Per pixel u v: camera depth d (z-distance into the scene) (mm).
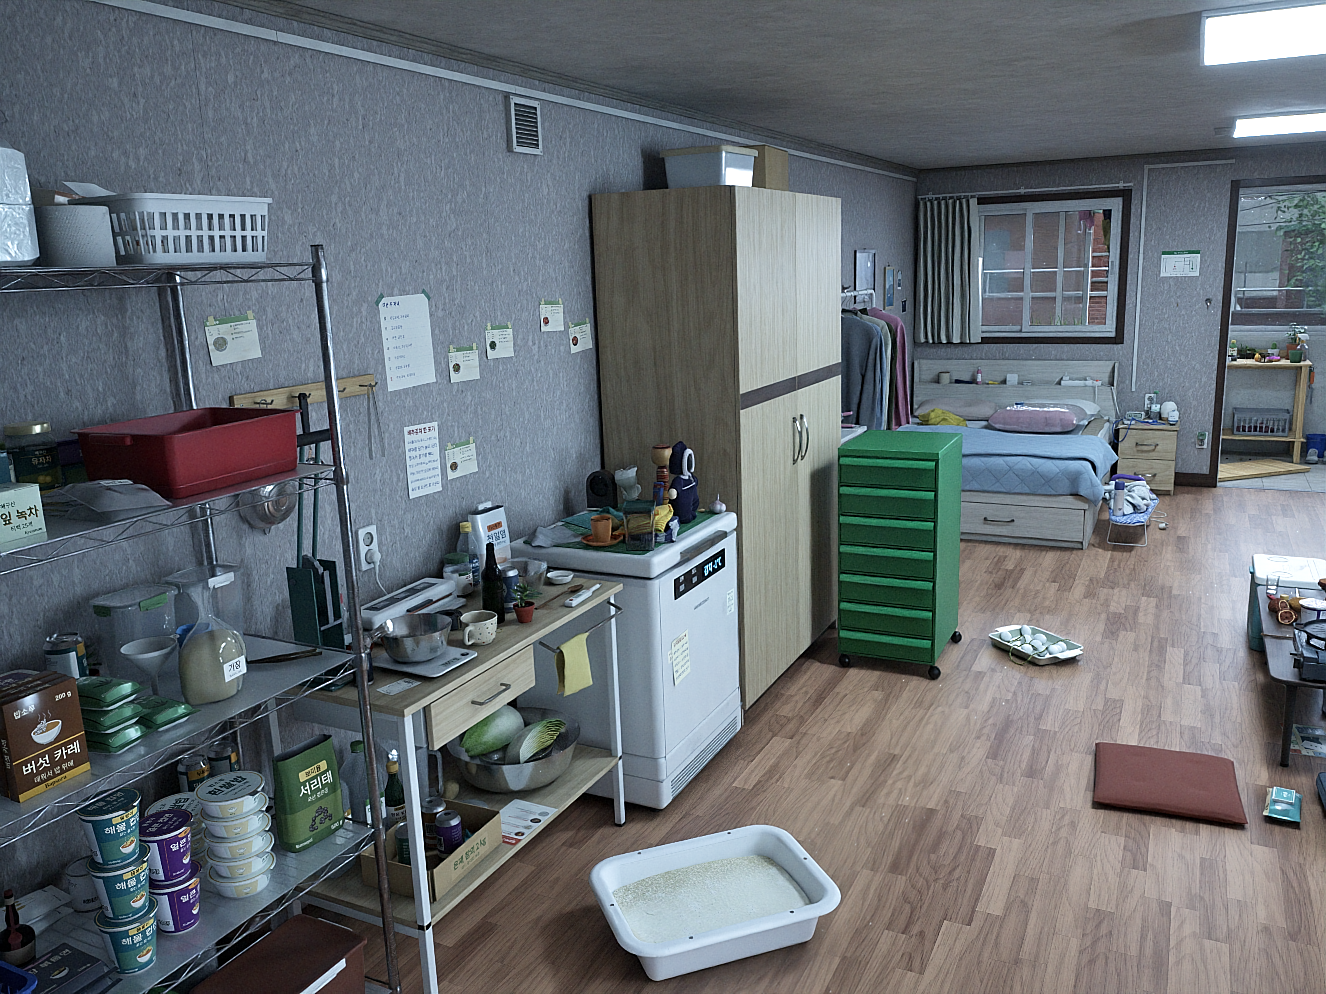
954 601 4692
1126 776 3422
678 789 3431
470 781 3057
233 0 2389
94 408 2168
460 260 3209
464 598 3089
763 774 3637
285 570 2661
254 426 2027
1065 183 7705
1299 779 3466
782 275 4036
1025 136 6049
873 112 4820
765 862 2959
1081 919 2784
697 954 2591
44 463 1935
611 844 3230
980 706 4118
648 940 2621
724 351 3724
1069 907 2837
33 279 2036
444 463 3204
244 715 2573
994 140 6208
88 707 1780
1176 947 2658
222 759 2372
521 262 3497
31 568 2070
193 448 1901
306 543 2719
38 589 2086
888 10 2826
